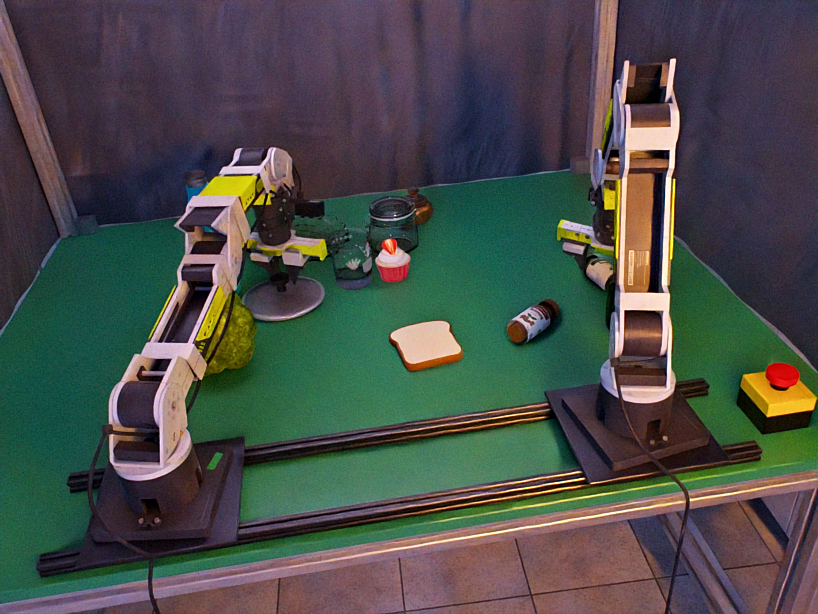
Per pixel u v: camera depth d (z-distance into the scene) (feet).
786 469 3.038
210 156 5.498
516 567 5.688
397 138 5.637
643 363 2.899
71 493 3.162
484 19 5.265
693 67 4.311
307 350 3.982
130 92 5.158
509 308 4.209
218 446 3.158
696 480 2.989
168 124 5.312
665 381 2.915
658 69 2.893
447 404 3.504
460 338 3.979
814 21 3.223
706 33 4.135
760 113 3.731
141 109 5.233
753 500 6.099
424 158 5.753
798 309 3.644
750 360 3.636
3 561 2.864
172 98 5.213
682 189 4.663
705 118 4.291
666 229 2.900
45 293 4.758
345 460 3.221
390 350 3.927
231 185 3.555
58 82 5.067
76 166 5.379
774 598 3.831
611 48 5.358
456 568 5.719
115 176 5.453
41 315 4.513
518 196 5.581
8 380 3.932
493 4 5.219
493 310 4.202
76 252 5.264
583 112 5.750
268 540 2.857
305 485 3.106
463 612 5.380
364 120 5.528
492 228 5.131
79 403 3.712
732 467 3.026
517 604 5.407
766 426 3.149
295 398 3.625
